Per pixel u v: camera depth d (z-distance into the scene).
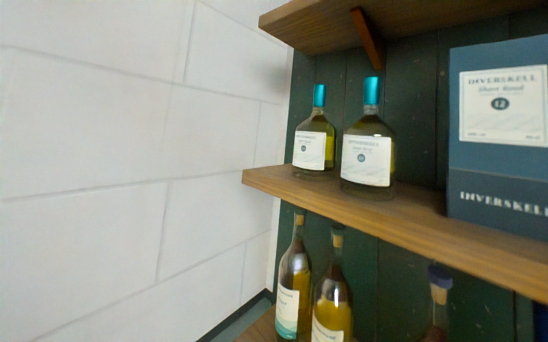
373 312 0.432
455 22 0.392
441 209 0.280
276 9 0.434
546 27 0.325
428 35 0.432
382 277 0.430
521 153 0.220
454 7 0.348
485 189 0.234
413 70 0.442
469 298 0.342
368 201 0.291
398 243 0.233
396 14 0.380
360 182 0.303
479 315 0.332
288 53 0.732
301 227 0.578
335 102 0.559
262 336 0.436
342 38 0.493
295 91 0.661
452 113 0.261
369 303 0.439
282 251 0.611
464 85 0.257
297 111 0.644
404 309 0.398
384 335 0.414
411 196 0.331
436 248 0.210
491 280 0.183
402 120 0.444
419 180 0.409
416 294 0.389
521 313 0.304
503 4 0.332
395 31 0.442
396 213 0.253
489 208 0.230
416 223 0.228
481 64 0.250
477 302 0.335
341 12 0.387
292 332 0.396
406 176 0.425
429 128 0.410
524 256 0.176
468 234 0.210
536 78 0.221
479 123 0.244
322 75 0.599
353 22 0.419
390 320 0.410
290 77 0.710
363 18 0.375
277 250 0.624
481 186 0.236
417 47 0.443
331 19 0.414
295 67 0.675
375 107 0.486
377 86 0.346
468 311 0.341
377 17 0.395
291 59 0.718
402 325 0.397
